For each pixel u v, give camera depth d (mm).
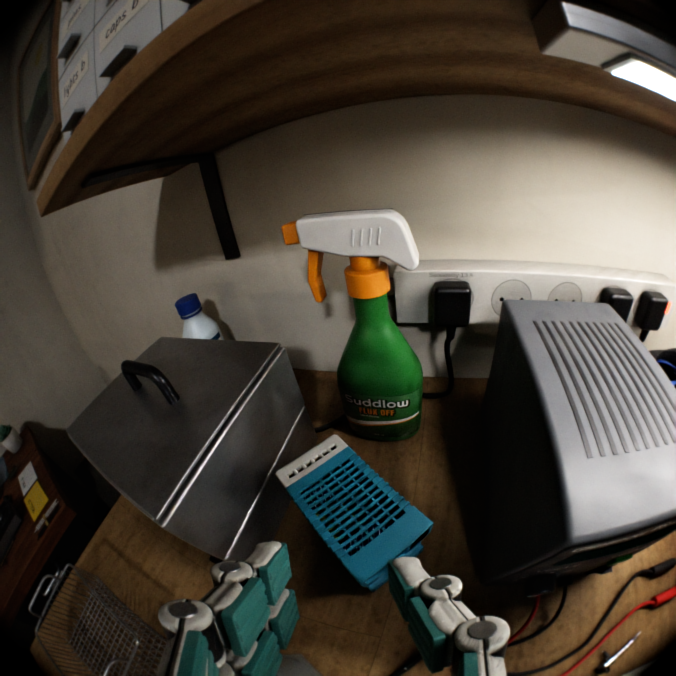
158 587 137
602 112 111
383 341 211
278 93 132
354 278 188
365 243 175
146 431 146
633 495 50
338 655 97
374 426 257
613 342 123
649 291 148
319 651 101
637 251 164
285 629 58
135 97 68
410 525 119
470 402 289
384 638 106
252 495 167
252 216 289
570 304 171
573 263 206
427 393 309
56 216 412
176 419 154
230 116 151
